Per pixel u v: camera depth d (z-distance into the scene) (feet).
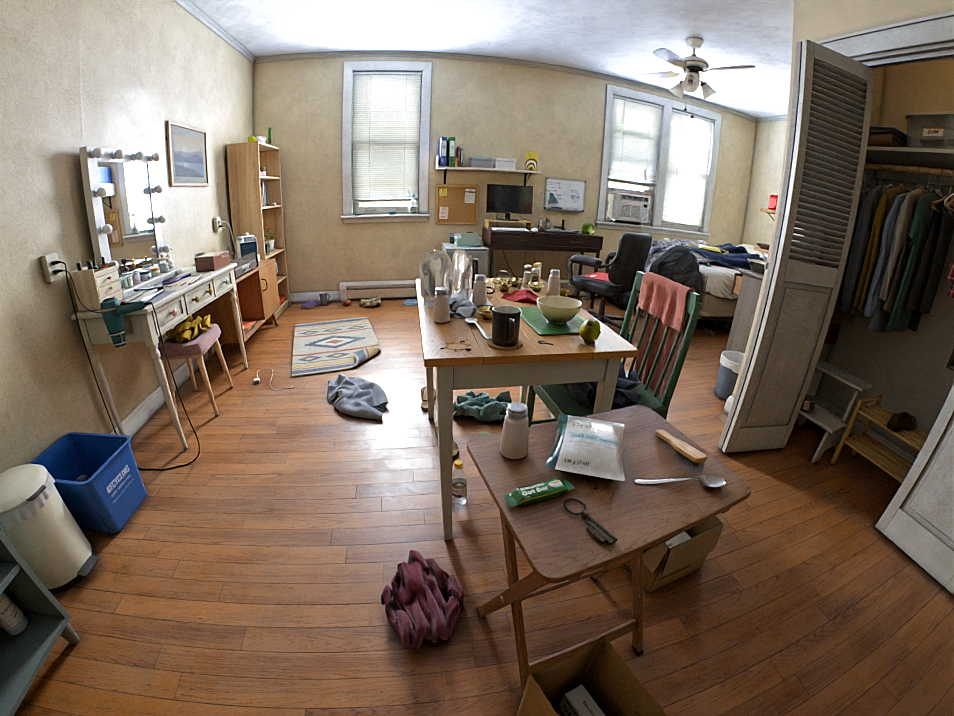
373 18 8.040
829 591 3.282
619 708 2.049
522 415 2.379
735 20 6.375
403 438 6.236
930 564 3.095
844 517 4.325
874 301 4.682
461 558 4.113
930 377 4.710
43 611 2.075
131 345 5.590
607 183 14.033
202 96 7.248
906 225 4.021
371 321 11.552
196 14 6.064
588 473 2.249
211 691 2.291
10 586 1.901
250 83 9.856
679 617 3.320
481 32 9.183
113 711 1.840
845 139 3.962
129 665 2.245
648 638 3.136
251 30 7.679
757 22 6.174
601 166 13.532
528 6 7.456
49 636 1.937
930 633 2.437
